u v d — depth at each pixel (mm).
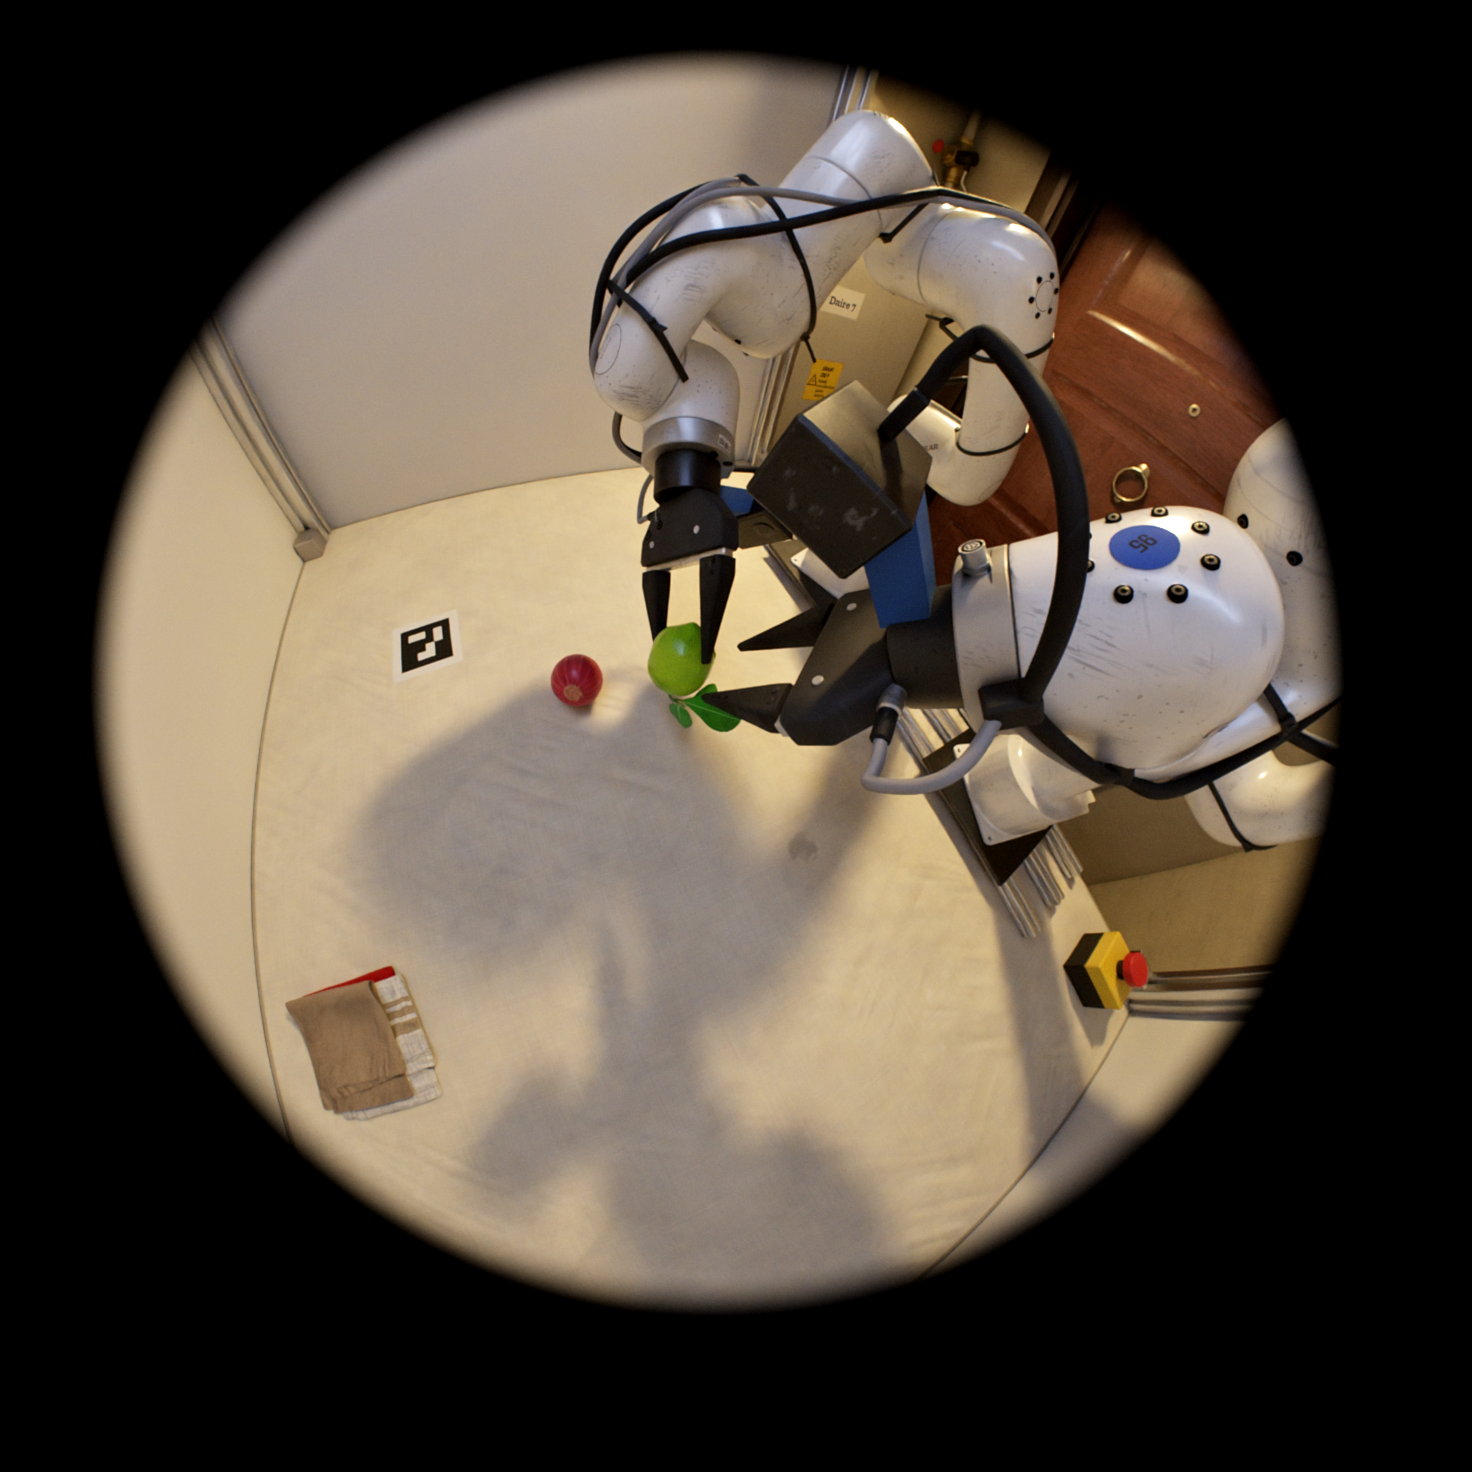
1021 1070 258
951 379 318
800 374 726
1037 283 145
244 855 235
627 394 225
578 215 323
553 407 541
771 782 404
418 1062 200
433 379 416
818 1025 279
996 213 136
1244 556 55
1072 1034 278
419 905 274
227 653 273
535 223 311
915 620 139
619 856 337
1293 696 69
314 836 276
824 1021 282
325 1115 152
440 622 437
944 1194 189
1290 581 58
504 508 580
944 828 405
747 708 196
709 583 254
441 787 335
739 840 365
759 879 347
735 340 231
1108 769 108
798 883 350
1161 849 639
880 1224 175
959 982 310
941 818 412
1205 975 223
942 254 169
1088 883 839
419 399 427
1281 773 129
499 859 313
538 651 441
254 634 322
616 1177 187
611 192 311
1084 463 693
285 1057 166
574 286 401
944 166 491
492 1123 193
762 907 333
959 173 473
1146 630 73
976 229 145
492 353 429
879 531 100
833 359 720
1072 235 433
